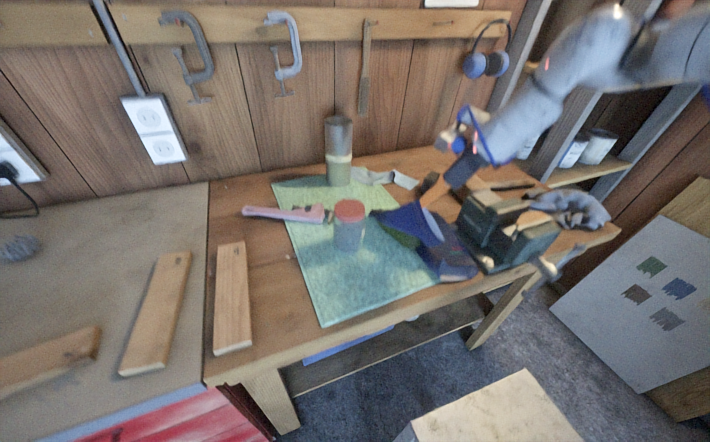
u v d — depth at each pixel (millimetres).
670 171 1092
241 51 690
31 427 376
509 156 426
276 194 820
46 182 720
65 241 652
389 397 1201
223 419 629
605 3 999
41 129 646
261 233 691
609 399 1217
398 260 626
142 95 659
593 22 290
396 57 845
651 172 1145
